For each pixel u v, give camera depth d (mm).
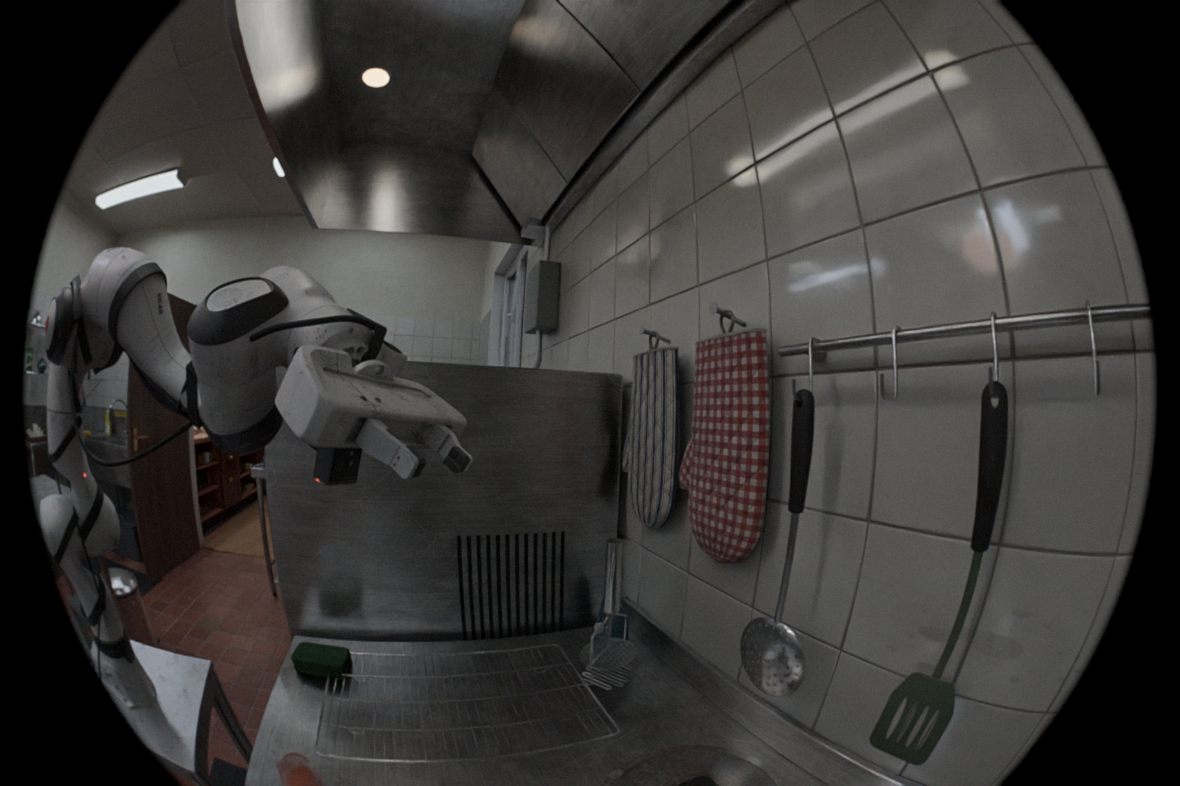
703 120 609
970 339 247
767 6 392
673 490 623
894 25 226
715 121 578
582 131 915
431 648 618
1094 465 113
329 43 704
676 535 662
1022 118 130
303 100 735
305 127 828
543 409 761
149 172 1212
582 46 703
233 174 1757
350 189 1284
